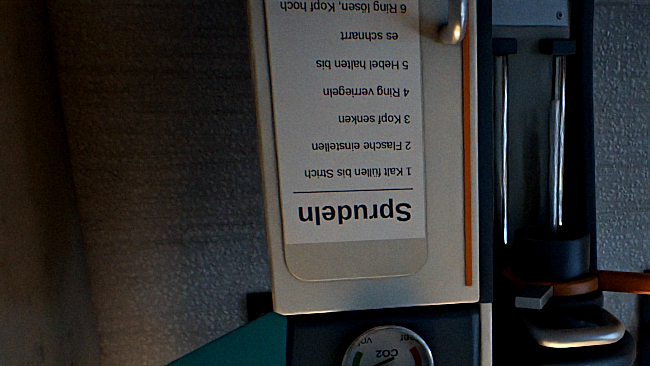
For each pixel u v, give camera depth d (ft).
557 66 1.884
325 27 1.345
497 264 1.988
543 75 1.954
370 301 1.503
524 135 1.984
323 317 1.499
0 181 1.632
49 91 2.042
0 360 1.551
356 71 1.377
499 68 1.850
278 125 1.370
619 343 1.804
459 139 1.460
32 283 1.783
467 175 1.479
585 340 1.661
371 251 1.473
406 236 1.480
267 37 1.329
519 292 1.782
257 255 2.446
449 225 1.500
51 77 2.071
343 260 1.465
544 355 1.729
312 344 1.498
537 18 1.907
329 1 1.335
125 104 2.240
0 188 1.628
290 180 1.400
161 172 2.312
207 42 2.247
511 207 2.028
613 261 2.753
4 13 1.741
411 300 1.523
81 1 2.144
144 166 2.297
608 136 2.621
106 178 2.280
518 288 1.781
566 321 1.780
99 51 2.187
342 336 1.509
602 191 2.670
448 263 1.521
